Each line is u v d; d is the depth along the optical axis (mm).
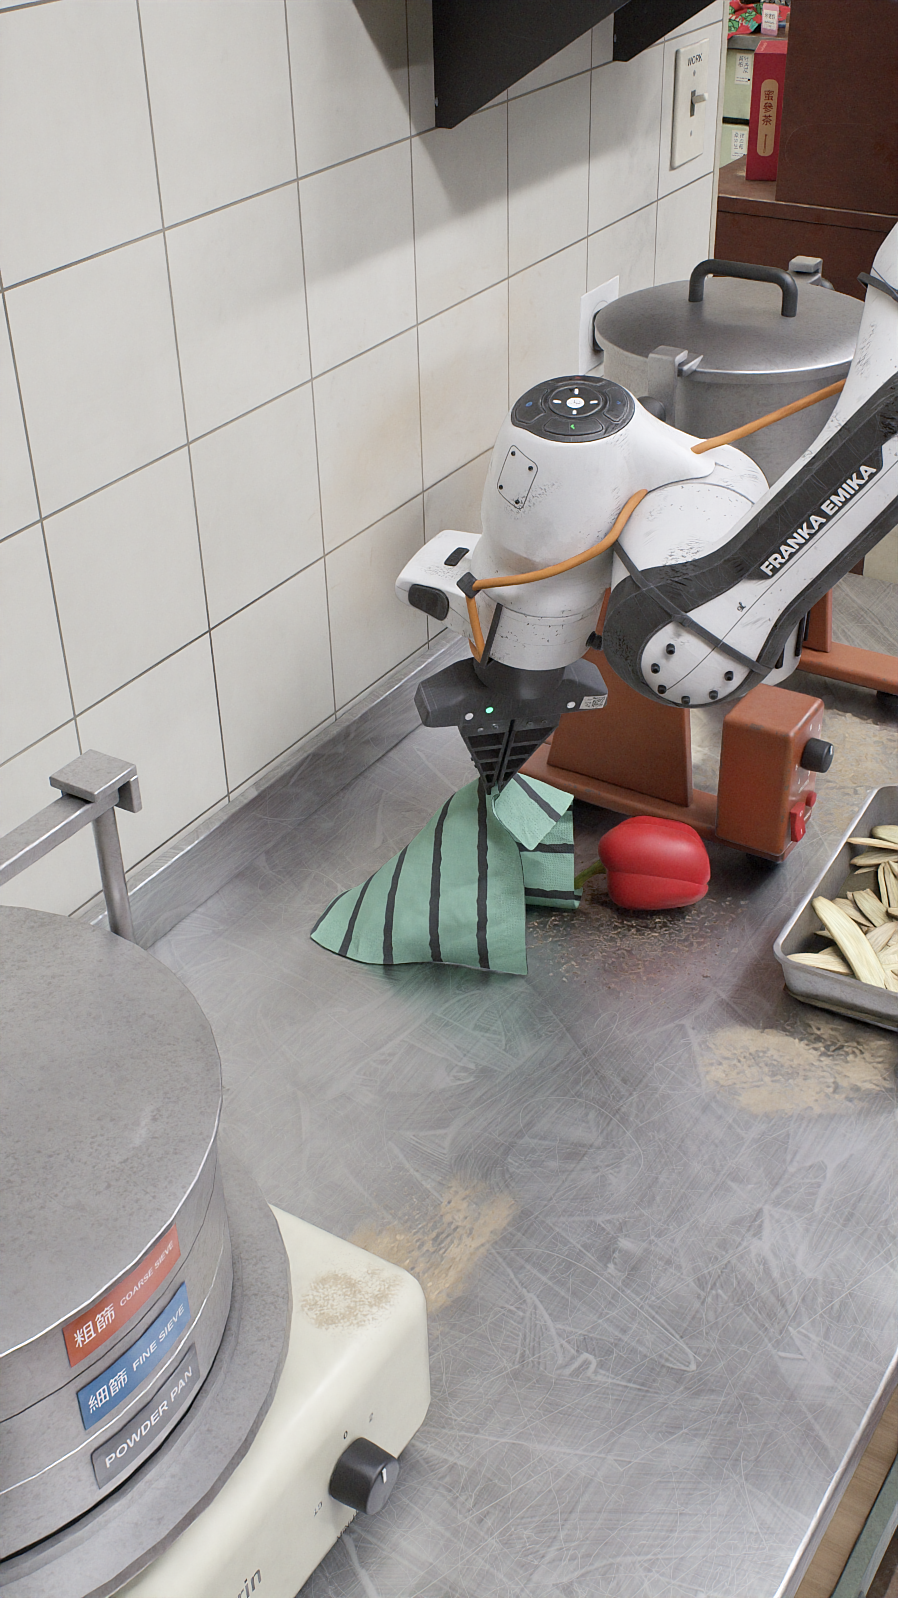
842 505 895
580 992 1271
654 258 1788
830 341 1291
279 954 1318
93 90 1055
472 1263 1056
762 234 3139
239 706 1375
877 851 1371
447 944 1285
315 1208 1098
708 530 971
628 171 1684
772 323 1317
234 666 1353
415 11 1314
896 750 1540
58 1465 695
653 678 966
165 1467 747
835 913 1281
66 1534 715
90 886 1276
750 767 1325
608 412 976
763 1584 875
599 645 1090
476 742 1186
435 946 1289
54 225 1059
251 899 1379
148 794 1305
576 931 1331
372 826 1462
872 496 893
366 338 1381
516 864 1245
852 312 1345
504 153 1480
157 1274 704
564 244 1616
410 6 1307
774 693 1344
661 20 1543
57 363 1095
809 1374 982
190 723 1325
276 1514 796
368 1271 881
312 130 1248
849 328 1314
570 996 1267
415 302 1427
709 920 1340
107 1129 733
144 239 1131
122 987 814
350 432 1399
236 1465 755
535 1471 934
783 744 1298
